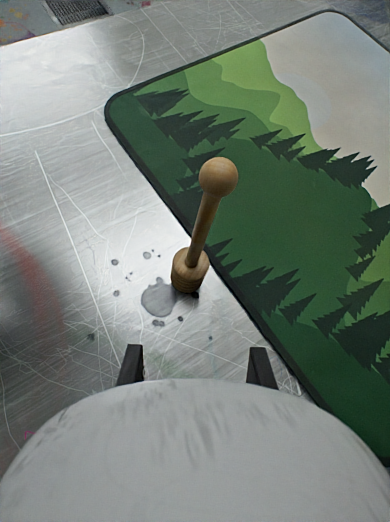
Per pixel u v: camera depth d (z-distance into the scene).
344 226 0.218
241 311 0.192
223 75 0.264
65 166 0.220
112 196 0.214
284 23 0.305
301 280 0.200
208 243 0.204
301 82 0.270
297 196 0.224
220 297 0.195
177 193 0.216
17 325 0.177
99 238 0.202
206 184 0.097
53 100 0.242
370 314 0.195
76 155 0.224
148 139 0.231
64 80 0.250
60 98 0.243
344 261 0.208
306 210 0.220
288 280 0.199
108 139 0.232
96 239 0.201
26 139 0.226
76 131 0.232
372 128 0.257
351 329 0.191
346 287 0.201
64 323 0.180
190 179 0.221
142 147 0.228
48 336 0.176
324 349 0.185
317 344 0.185
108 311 0.185
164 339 0.182
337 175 0.235
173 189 0.217
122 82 0.256
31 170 0.216
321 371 0.180
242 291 0.193
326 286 0.200
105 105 0.240
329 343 0.186
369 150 0.247
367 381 0.180
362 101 0.268
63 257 0.195
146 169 0.221
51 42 0.265
